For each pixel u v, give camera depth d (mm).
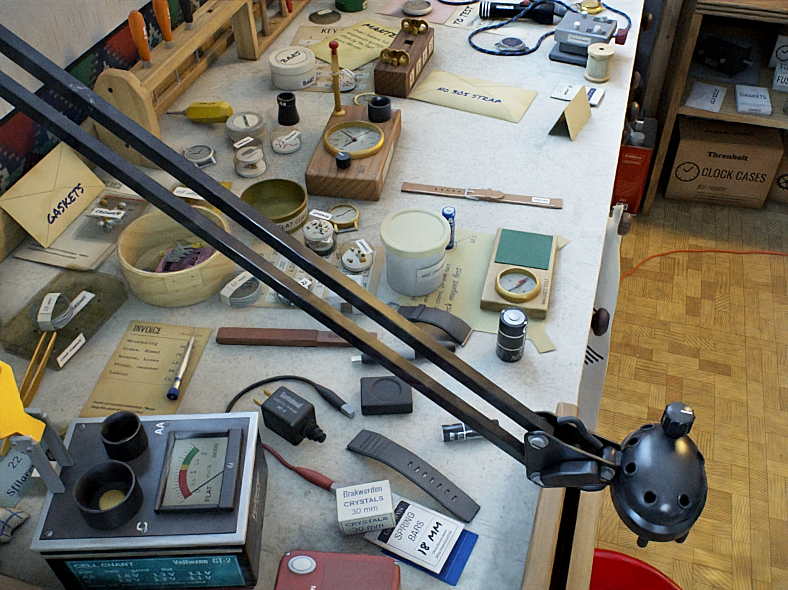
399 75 1045
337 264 820
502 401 479
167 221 830
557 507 551
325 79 1110
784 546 1554
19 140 858
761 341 1961
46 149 904
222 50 1169
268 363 721
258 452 585
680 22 2259
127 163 443
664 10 2084
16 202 824
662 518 460
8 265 825
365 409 667
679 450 477
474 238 848
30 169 884
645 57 2640
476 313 764
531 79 1104
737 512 1611
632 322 2015
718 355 1928
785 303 2059
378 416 675
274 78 1085
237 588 555
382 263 819
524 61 1144
